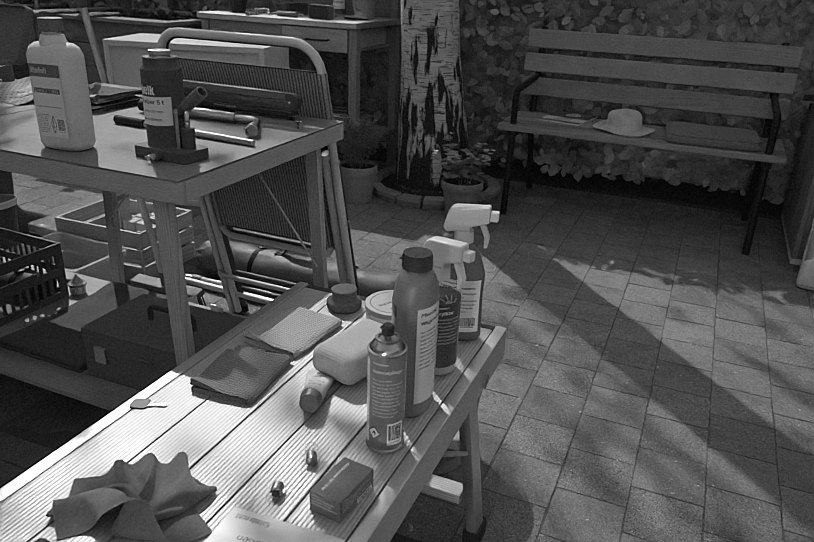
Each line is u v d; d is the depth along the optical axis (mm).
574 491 1635
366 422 1022
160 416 1015
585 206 3647
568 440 1812
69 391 1624
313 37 3558
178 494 841
